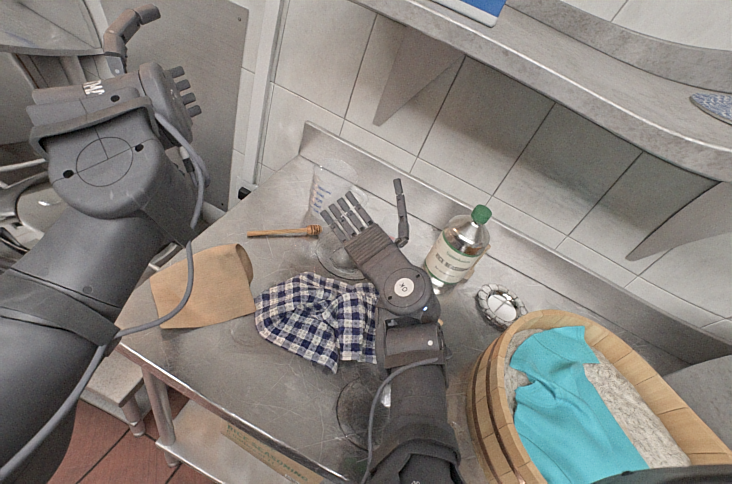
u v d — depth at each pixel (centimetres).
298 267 77.7
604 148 77.0
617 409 71.0
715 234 78.5
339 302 70.0
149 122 30.5
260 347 63.9
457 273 82.7
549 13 65.8
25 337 25.8
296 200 91.0
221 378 58.5
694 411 78.3
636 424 70.1
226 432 105.6
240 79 99.0
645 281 90.4
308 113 97.8
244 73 97.5
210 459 103.2
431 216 99.5
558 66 45.3
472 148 87.6
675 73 65.0
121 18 44.5
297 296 67.8
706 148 42.3
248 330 65.2
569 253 94.0
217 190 126.2
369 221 74.2
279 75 94.4
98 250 28.4
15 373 25.7
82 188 27.4
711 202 75.3
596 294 95.0
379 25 79.2
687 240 80.8
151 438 121.9
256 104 99.2
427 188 95.1
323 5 80.7
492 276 95.1
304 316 69.9
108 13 101.1
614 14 64.4
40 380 26.4
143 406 114.1
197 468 100.8
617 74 56.2
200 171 33.9
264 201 87.3
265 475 105.1
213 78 101.0
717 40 63.6
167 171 30.8
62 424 29.2
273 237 81.0
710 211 76.2
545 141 80.8
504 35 47.1
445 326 79.6
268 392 59.4
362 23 80.2
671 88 60.7
